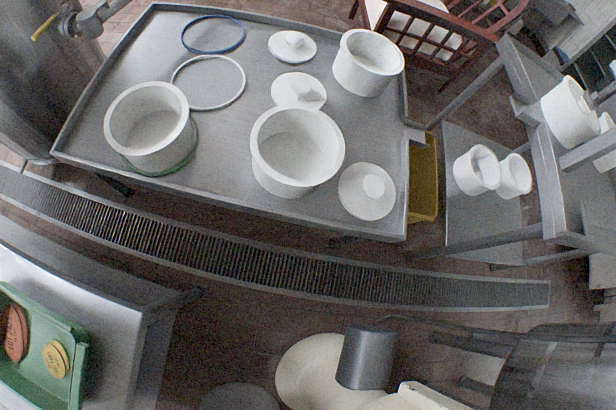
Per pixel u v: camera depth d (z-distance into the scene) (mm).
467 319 1084
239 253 1110
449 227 994
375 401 435
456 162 1095
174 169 684
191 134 706
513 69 645
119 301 317
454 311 1098
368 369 603
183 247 1162
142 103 686
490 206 1060
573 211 463
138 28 879
